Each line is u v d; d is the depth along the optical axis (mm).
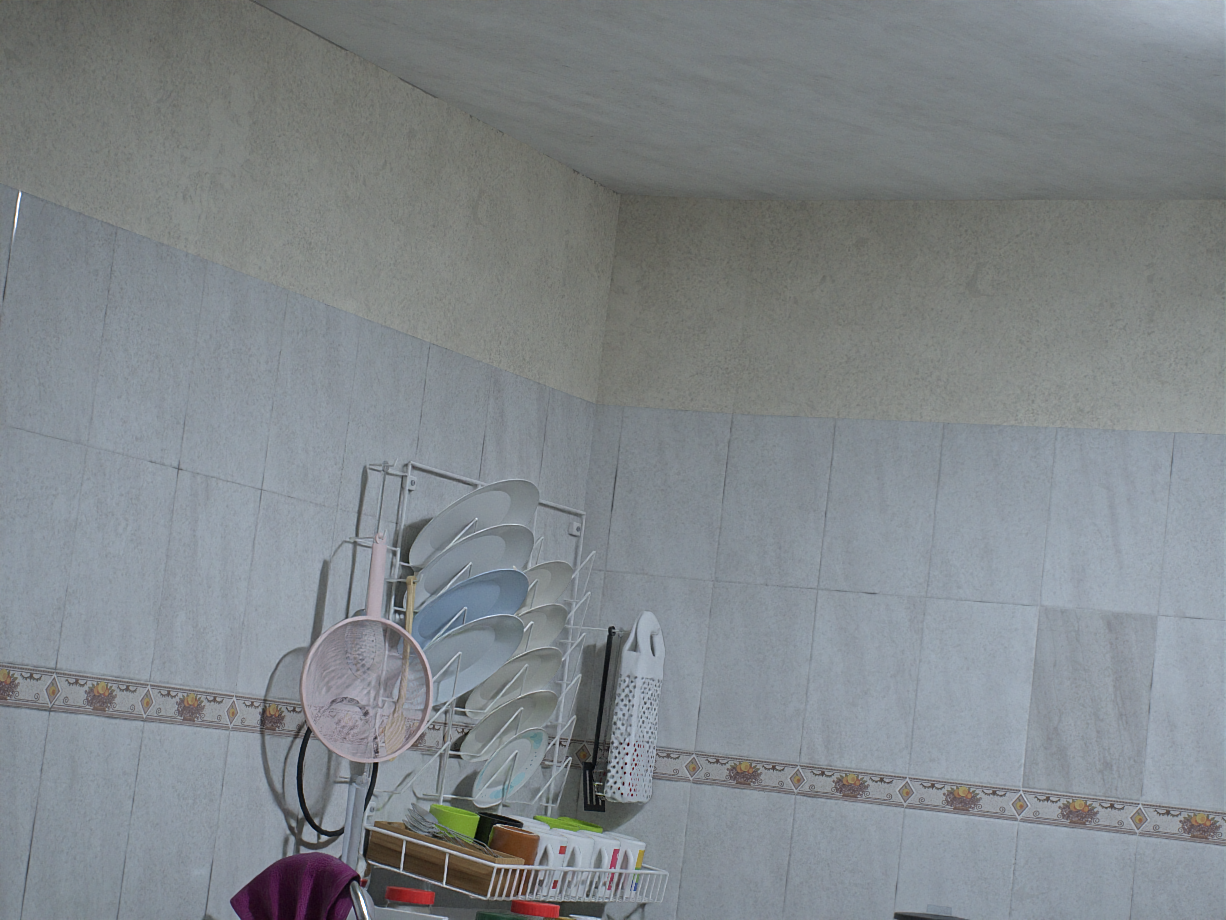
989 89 3774
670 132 4249
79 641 3487
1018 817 4264
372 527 4090
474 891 3987
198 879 3740
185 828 3708
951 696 4351
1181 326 4265
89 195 3462
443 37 3837
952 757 4334
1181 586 4198
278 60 3816
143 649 3606
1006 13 3405
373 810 4104
